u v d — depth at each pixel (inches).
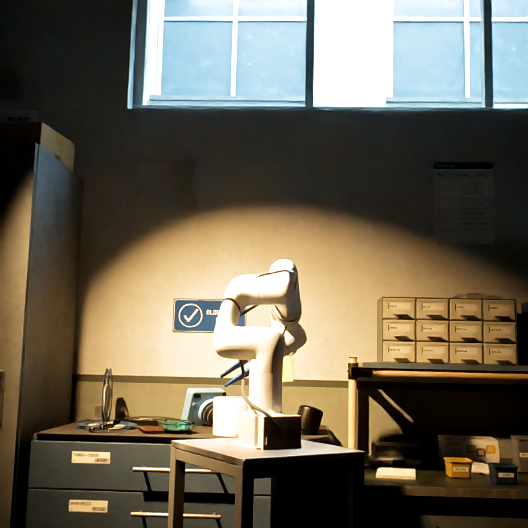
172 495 69.03
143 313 100.51
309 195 101.73
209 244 101.40
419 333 90.83
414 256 99.99
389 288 99.55
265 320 99.68
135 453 78.11
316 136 102.80
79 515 77.49
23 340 81.67
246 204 101.93
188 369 99.23
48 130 92.17
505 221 100.10
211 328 99.74
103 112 104.58
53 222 90.50
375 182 101.58
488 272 99.28
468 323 90.68
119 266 101.52
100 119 104.46
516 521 71.83
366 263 100.14
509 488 72.04
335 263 100.31
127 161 103.47
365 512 72.79
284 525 75.09
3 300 82.07
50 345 90.19
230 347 68.27
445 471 82.38
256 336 67.99
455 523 72.04
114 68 105.39
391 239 100.43
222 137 103.36
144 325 100.28
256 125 103.38
